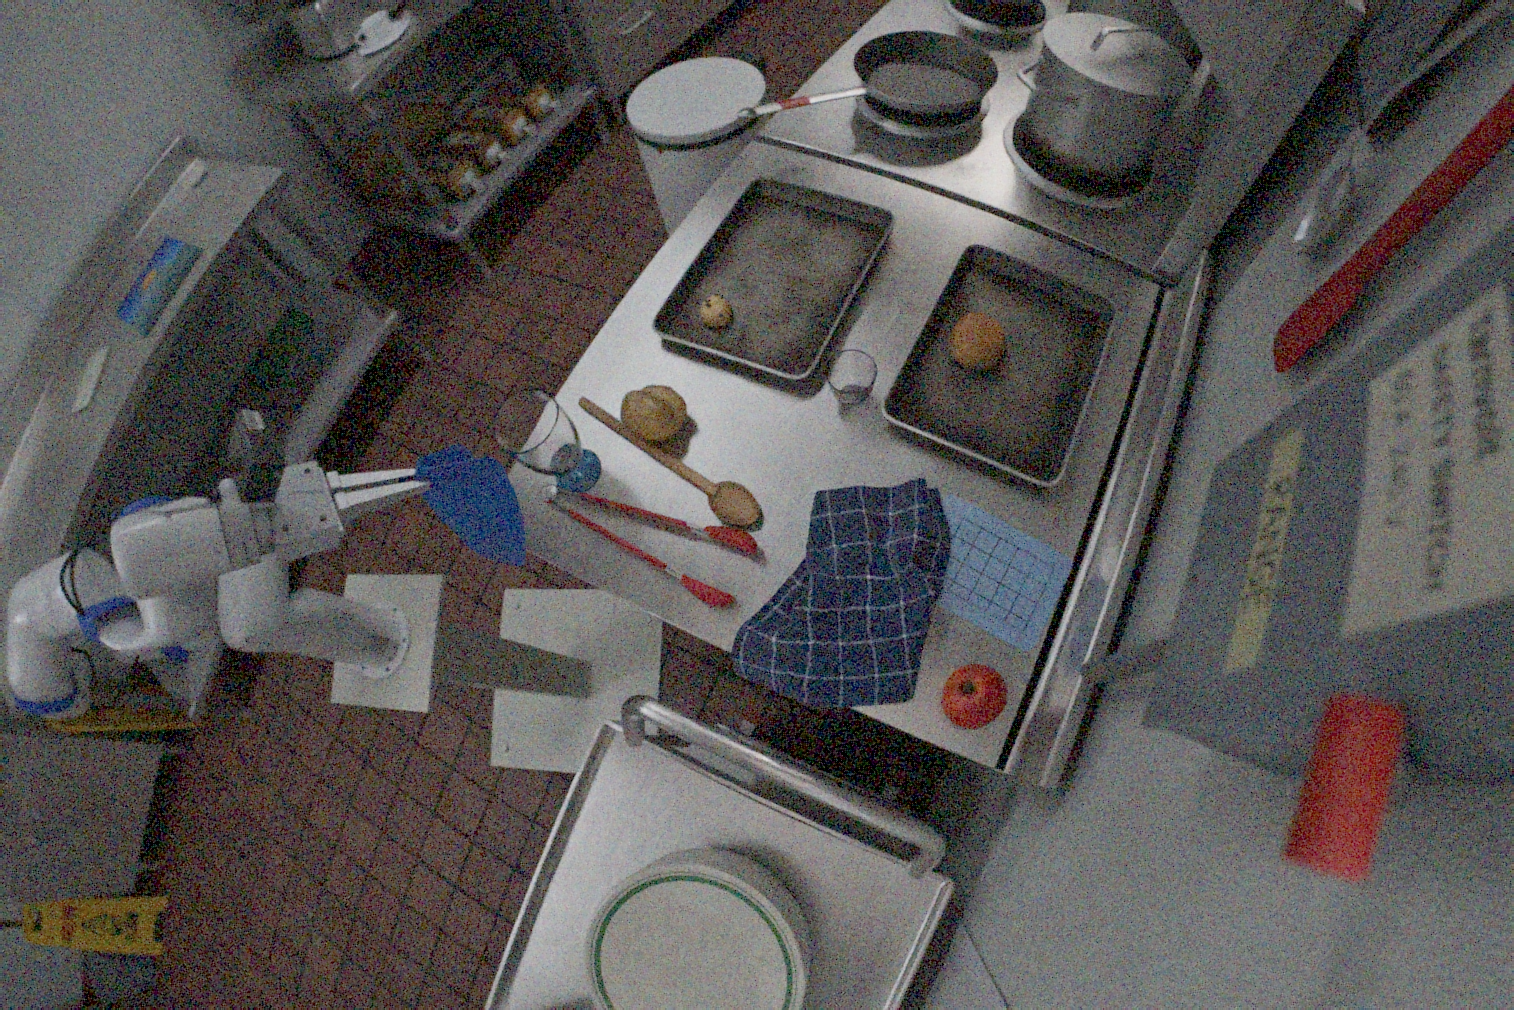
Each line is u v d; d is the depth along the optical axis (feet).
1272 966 0.749
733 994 1.917
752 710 4.653
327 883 4.306
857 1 7.666
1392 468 0.566
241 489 1.096
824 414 2.525
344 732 4.690
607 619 5.125
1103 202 2.923
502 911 4.467
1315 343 1.409
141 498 0.939
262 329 4.757
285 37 3.118
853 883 2.337
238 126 3.271
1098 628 2.024
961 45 2.985
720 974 1.932
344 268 4.071
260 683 4.690
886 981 2.244
